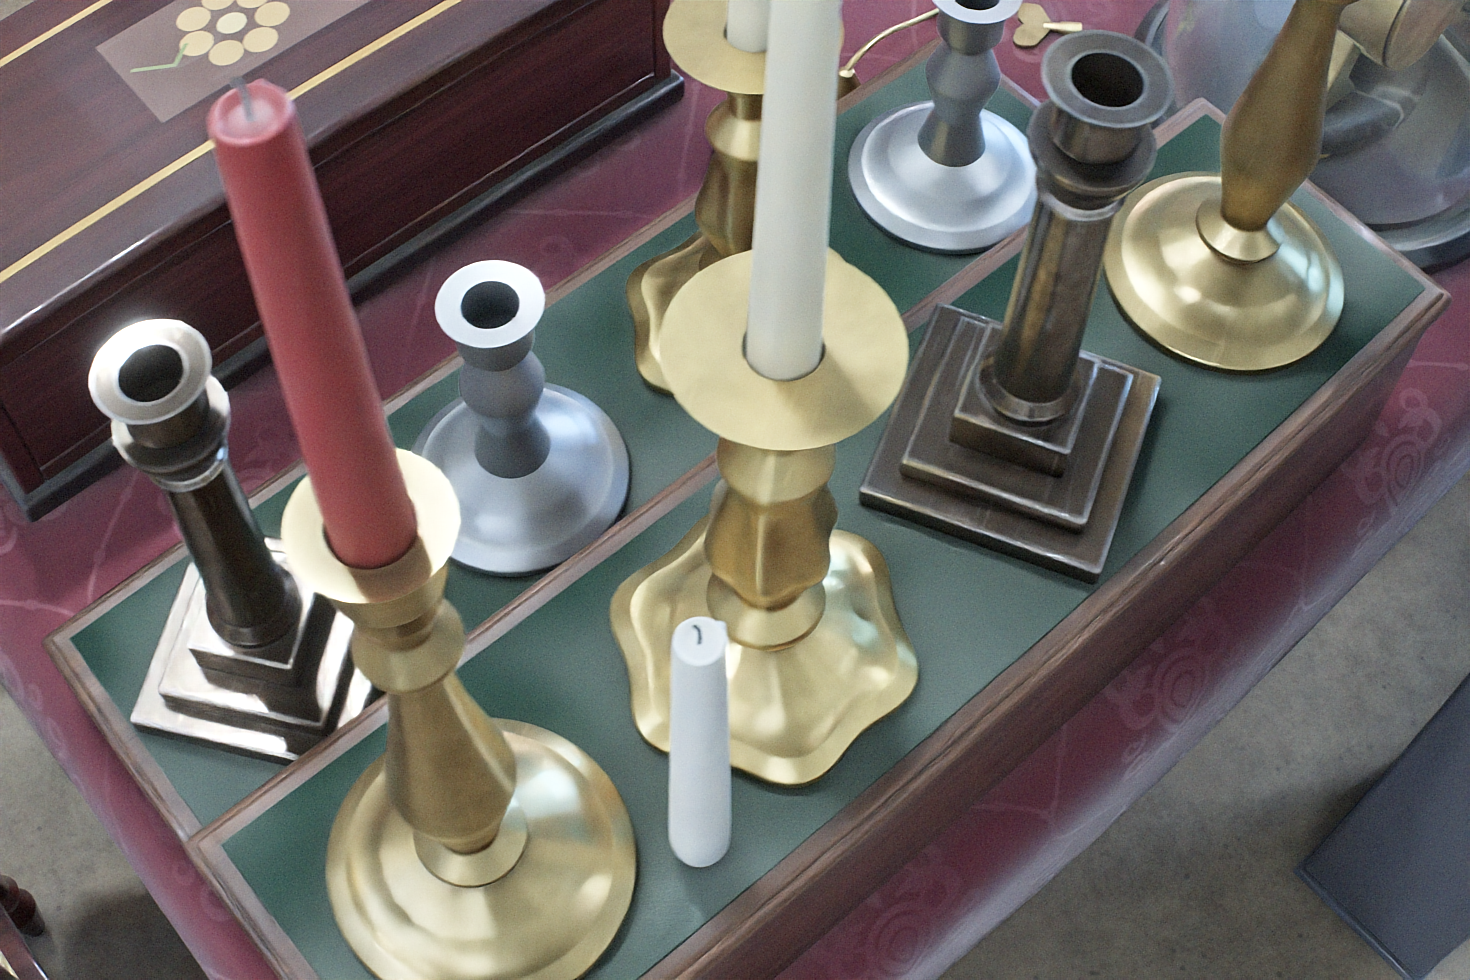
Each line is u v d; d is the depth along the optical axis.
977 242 0.856
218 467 0.605
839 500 0.694
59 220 0.764
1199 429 0.713
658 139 0.966
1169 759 0.912
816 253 0.454
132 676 0.737
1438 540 1.713
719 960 0.603
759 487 0.536
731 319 0.505
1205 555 0.746
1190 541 0.690
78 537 0.820
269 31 0.826
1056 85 0.528
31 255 0.754
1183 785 1.576
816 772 0.627
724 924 0.605
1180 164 0.790
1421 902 1.388
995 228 0.858
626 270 0.854
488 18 0.831
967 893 0.753
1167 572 0.688
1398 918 1.432
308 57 0.817
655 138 0.966
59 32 0.829
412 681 0.452
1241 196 0.692
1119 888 1.524
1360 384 0.731
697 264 0.826
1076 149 0.539
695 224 0.870
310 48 0.820
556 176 0.940
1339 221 0.774
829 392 0.492
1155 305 0.732
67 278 0.748
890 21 1.018
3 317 0.737
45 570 0.810
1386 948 1.477
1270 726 1.606
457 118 0.858
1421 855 1.350
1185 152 0.794
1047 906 1.516
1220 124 0.804
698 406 0.488
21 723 1.593
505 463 0.752
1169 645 0.799
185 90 0.805
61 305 0.744
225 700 0.707
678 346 0.499
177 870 0.740
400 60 0.817
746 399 0.490
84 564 0.812
